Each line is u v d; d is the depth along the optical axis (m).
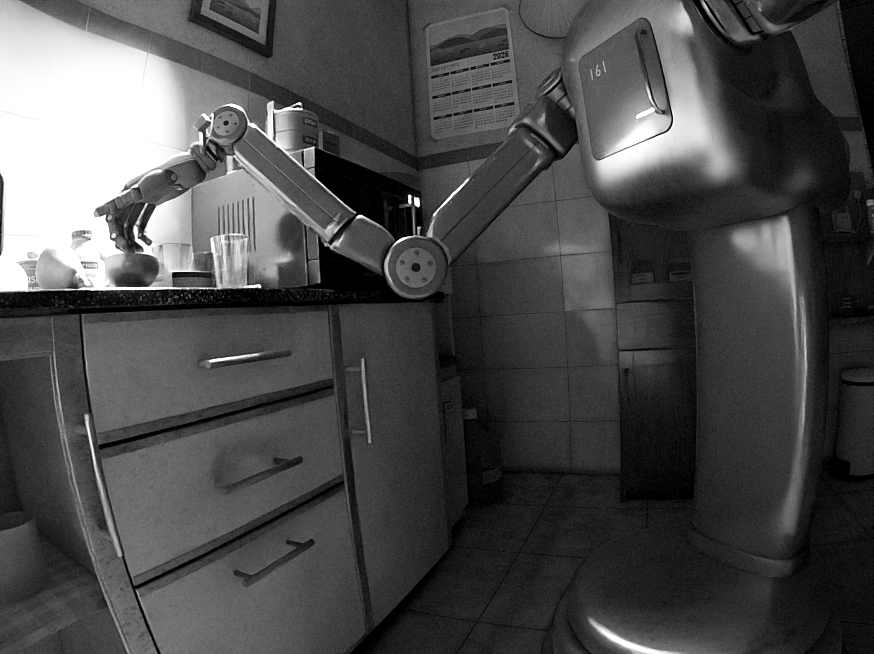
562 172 2.146
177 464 0.588
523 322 2.263
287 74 1.503
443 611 1.187
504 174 0.872
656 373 1.718
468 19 2.260
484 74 2.251
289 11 1.488
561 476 2.187
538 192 2.196
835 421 1.711
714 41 0.522
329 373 0.922
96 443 0.439
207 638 0.573
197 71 1.137
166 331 0.590
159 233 1.062
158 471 0.557
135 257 0.549
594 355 2.146
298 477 0.817
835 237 1.520
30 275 0.616
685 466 1.688
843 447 1.538
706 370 0.840
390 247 0.853
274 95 1.444
